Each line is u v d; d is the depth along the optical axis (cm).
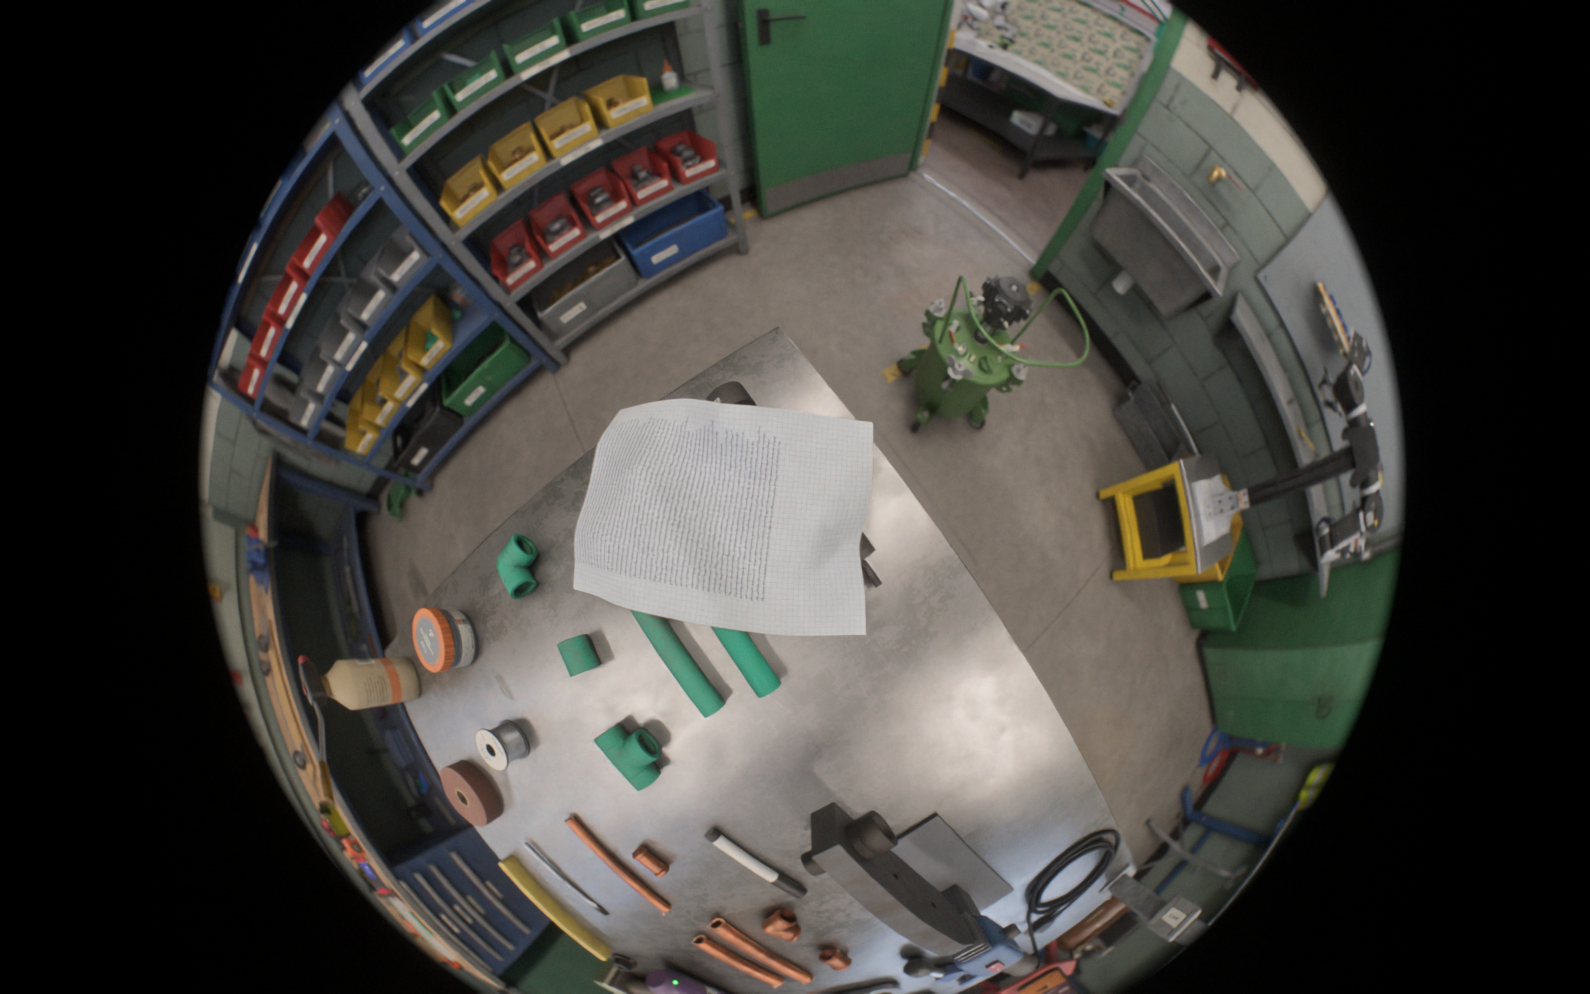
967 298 68.5
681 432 35.9
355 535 96.9
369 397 75.6
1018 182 173.0
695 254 134.6
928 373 109.3
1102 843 22.3
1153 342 107.9
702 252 134.8
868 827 18.9
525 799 26.3
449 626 27.2
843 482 35.6
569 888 22.3
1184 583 109.8
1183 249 52.2
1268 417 62.6
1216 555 69.7
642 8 31.9
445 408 107.2
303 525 70.4
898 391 132.1
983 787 28.0
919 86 104.8
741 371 38.7
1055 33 86.5
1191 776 81.7
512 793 26.3
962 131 190.3
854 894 14.8
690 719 30.4
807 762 29.5
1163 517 95.2
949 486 123.9
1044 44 106.6
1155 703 99.3
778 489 35.6
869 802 28.2
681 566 31.4
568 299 112.5
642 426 36.5
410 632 30.7
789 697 31.1
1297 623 42.0
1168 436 119.5
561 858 24.1
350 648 80.6
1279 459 61.4
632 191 92.6
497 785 26.4
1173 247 56.4
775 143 115.1
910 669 31.7
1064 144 166.2
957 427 129.0
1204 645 96.4
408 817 51.0
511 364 116.8
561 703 30.2
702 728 30.2
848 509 34.0
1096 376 135.9
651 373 134.4
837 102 104.5
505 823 24.6
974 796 27.8
